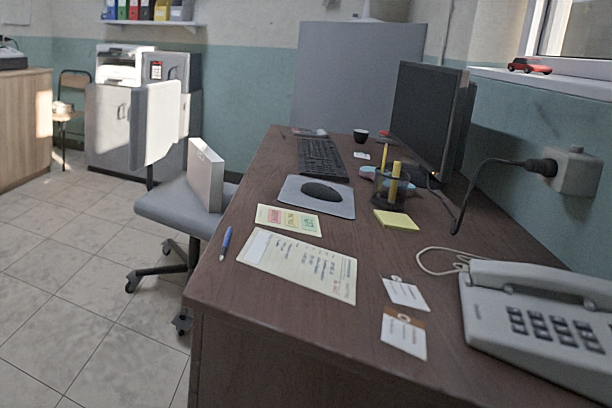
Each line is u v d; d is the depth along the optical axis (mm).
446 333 537
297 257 709
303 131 1653
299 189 1031
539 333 489
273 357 551
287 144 1491
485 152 1095
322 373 521
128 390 1159
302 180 1099
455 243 786
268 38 2584
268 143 1494
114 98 2737
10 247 1898
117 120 2754
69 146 3548
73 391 1149
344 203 952
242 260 692
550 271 562
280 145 1473
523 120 924
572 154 693
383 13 2259
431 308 587
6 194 2509
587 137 710
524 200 883
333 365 513
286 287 624
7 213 2249
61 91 3499
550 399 442
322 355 508
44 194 2532
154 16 2649
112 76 2758
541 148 842
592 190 676
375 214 897
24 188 2616
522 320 515
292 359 538
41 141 2777
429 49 1729
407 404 477
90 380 1188
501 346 489
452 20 1480
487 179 1066
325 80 2027
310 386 532
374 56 1907
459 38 1389
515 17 1229
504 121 1011
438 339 526
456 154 942
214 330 591
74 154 3392
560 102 797
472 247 773
